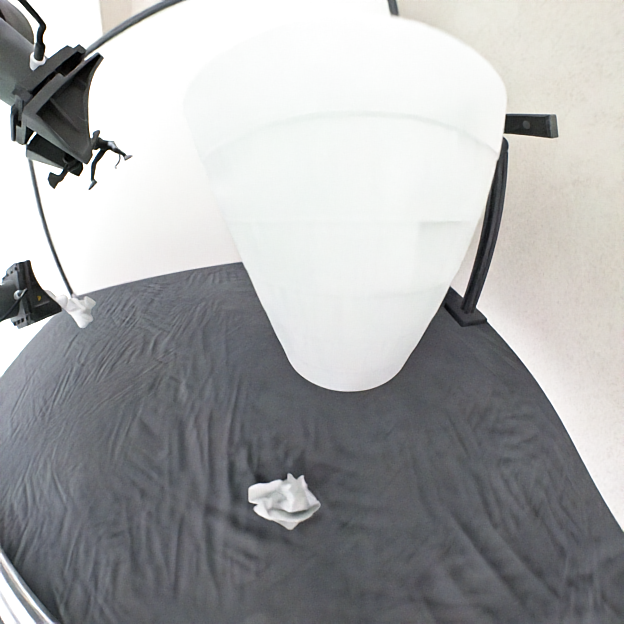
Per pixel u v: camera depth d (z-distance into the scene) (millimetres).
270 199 97
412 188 78
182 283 533
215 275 547
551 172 144
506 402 172
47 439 138
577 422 122
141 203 482
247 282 486
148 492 132
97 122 286
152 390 242
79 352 315
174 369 274
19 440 109
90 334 370
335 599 63
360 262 109
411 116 55
